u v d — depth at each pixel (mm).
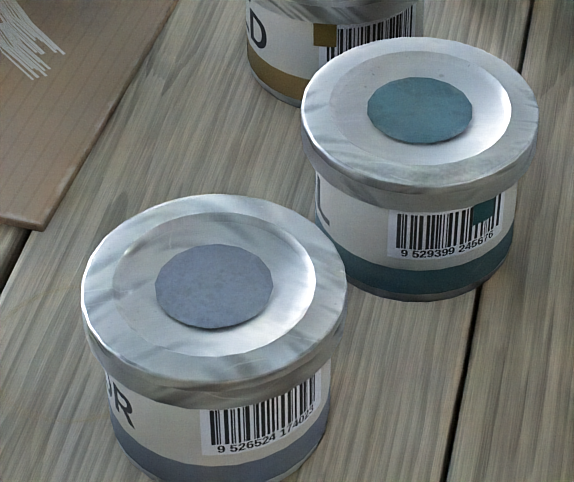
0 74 649
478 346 543
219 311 480
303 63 620
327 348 475
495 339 545
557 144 618
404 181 520
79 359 541
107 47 661
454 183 519
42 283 567
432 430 516
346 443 513
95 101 635
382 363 538
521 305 556
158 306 483
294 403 484
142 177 608
